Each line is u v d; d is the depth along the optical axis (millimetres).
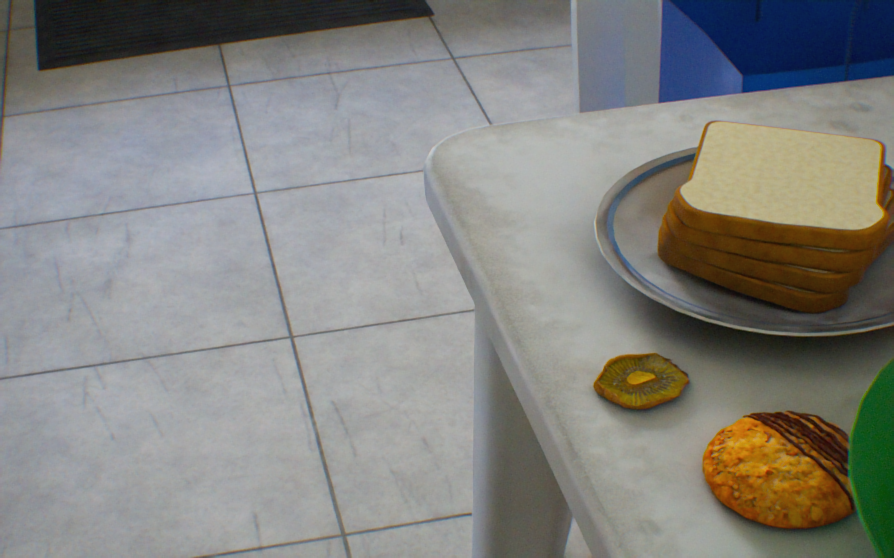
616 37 1296
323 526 1710
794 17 1259
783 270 759
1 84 2731
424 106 2598
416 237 2235
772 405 714
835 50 1285
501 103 2601
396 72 2716
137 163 2452
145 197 2356
